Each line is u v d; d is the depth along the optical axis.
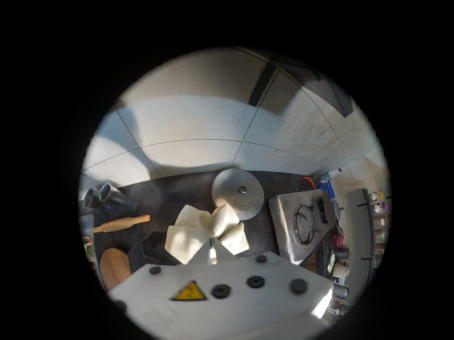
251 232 0.335
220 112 0.132
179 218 0.253
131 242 0.182
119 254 0.129
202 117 0.133
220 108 0.123
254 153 0.297
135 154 0.138
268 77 0.062
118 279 0.095
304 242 0.276
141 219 0.196
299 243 0.288
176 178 0.297
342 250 0.487
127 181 0.204
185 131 0.153
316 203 0.409
